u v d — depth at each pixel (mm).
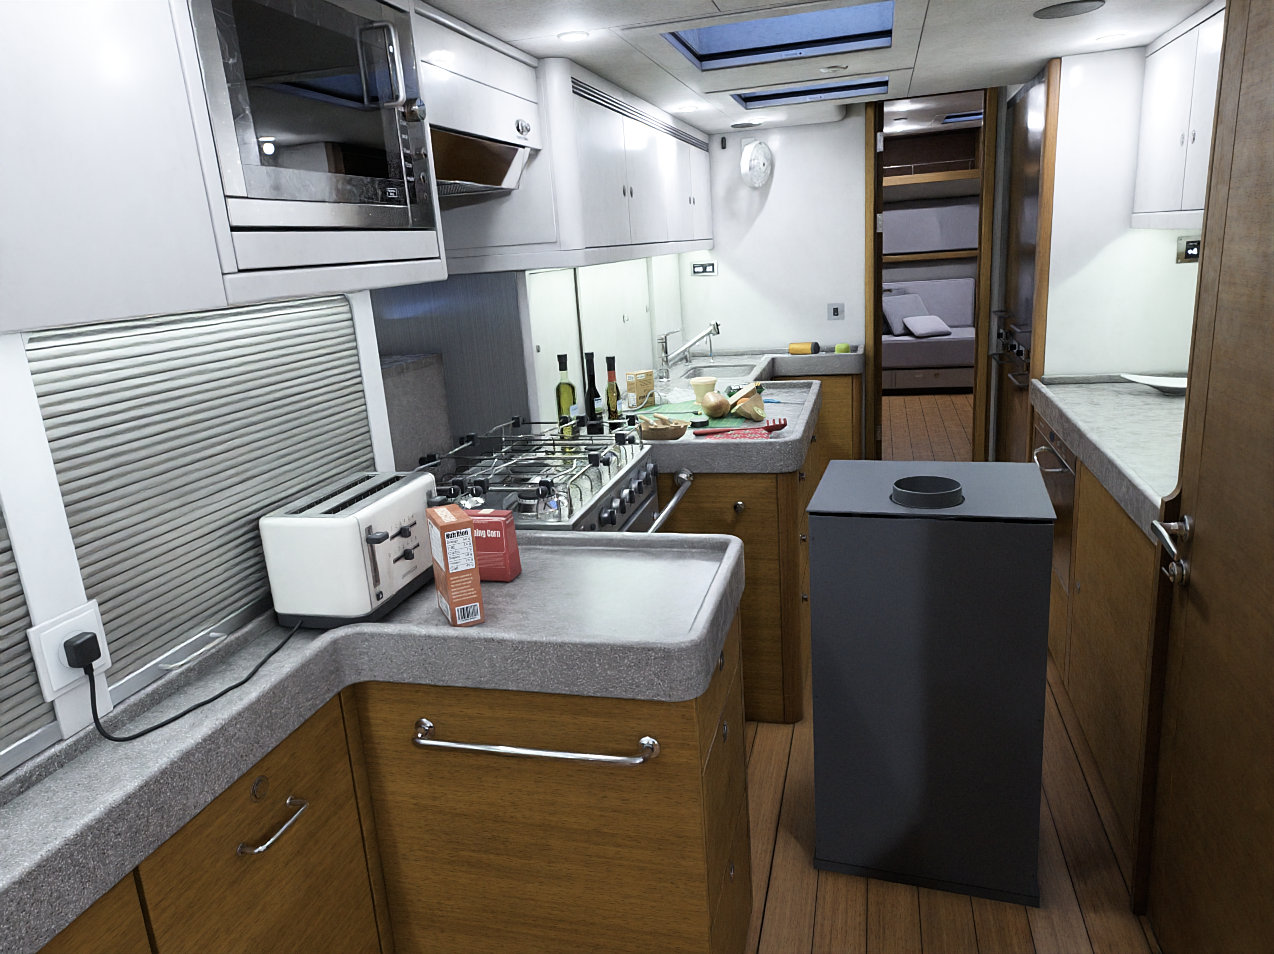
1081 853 2194
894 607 1958
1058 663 2914
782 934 2002
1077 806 2366
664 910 1483
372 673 1491
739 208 4585
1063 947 1921
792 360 4378
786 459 2610
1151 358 3221
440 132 1934
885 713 2031
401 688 1503
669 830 1438
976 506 1916
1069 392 3146
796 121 4249
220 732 1204
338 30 1454
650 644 1343
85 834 1004
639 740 1406
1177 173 2655
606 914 1517
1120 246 3152
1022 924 1988
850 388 4357
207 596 1441
